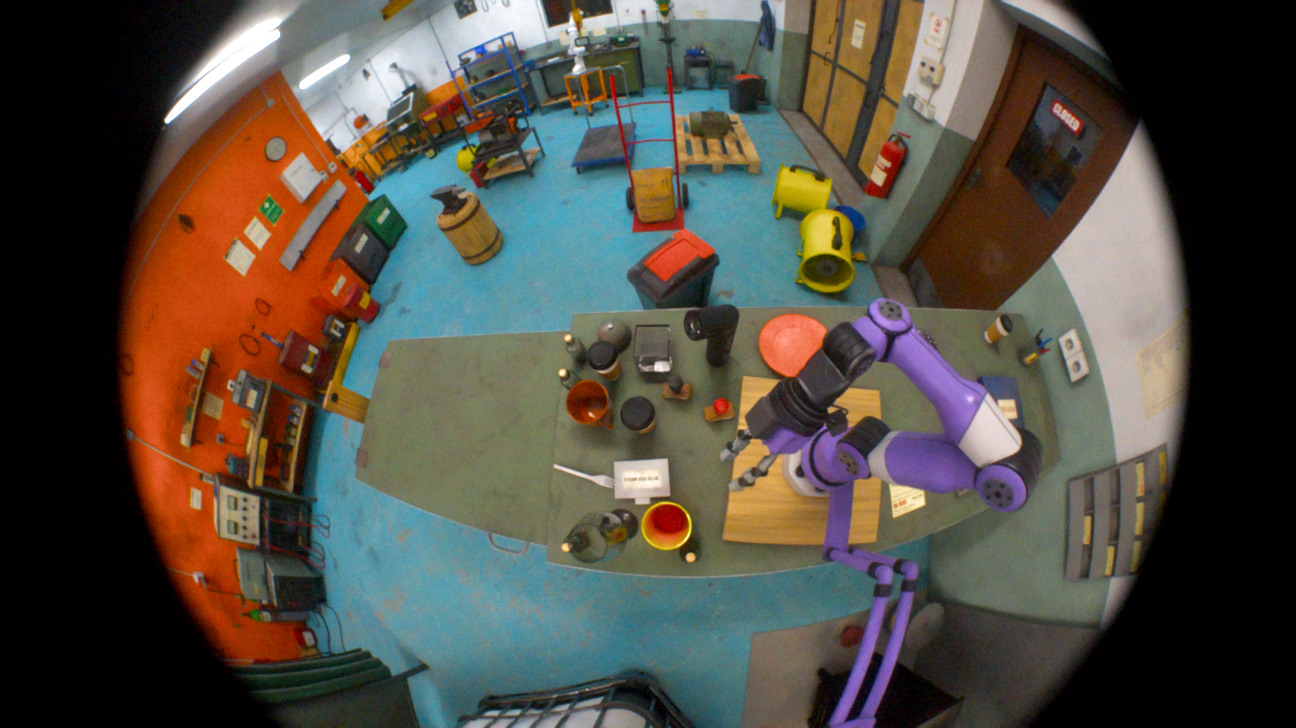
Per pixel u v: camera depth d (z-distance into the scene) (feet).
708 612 3.594
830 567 3.620
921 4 1.836
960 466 0.582
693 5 8.652
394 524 4.519
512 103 12.729
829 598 3.350
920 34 1.977
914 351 0.687
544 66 10.306
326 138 10.652
